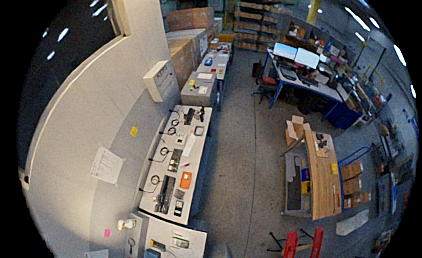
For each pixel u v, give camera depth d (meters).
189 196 1.039
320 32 1.338
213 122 2.291
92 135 0.472
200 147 1.300
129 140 0.841
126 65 0.633
